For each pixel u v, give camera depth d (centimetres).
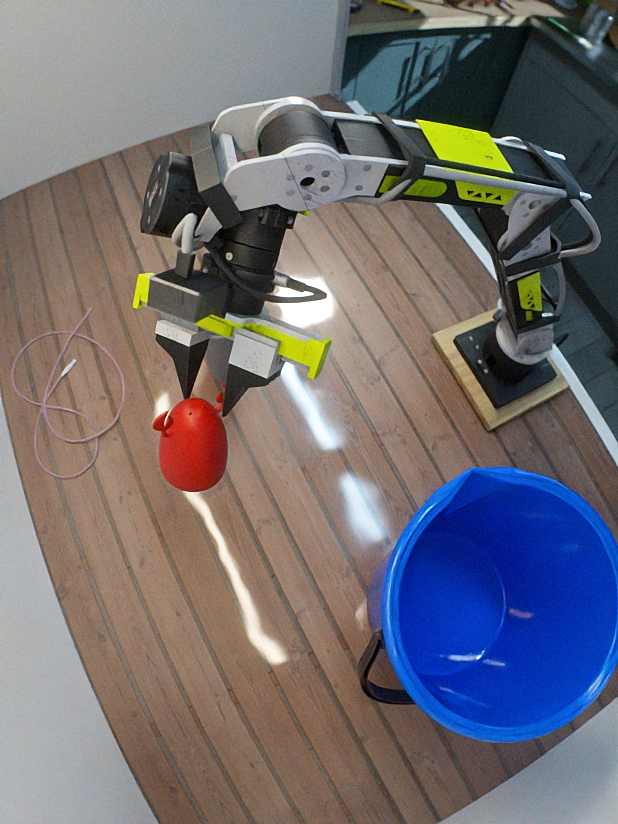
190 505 70.0
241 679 62.0
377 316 83.3
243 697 61.1
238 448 73.5
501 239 42.7
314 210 91.2
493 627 65.7
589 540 47.1
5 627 46.4
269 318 40.2
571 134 149.9
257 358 39.5
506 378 76.7
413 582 67.5
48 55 67.3
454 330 81.3
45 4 58.3
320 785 57.3
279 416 75.7
